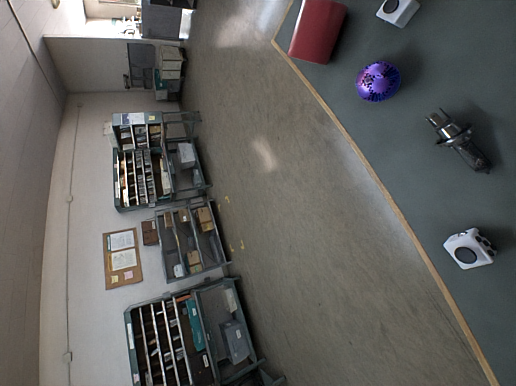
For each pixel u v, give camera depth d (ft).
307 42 0.980
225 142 9.048
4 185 6.727
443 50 0.615
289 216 5.336
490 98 0.514
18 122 8.065
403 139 0.797
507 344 0.458
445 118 0.642
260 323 7.513
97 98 15.145
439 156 0.673
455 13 0.560
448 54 0.603
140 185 11.338
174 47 13.945
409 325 2.539
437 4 0.602
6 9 7.243
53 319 7.373
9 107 7.465
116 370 7.011
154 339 7.756
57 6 12.446
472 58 0.542
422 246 0.745
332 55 1.086
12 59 7.757
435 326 2.209
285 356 5.923
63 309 7.696
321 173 4.170
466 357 1.833
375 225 3.095
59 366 6.530
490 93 0.512
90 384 6.494
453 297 0.627
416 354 2.406
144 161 12.717
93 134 13.251
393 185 0.855
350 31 0.957
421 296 2.409
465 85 0.572
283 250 5.712
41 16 10.537
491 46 0.490
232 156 8.501
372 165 0.948
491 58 0.496
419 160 0.743
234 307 8.507
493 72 0.497
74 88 14.513
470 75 0.555
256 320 7.846
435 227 0.696
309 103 4.268
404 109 0.779
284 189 5.446
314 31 0.937
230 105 8.117
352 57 0.974
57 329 7.219
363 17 0.878
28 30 9.104
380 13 0.726
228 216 9.703
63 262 8.736
